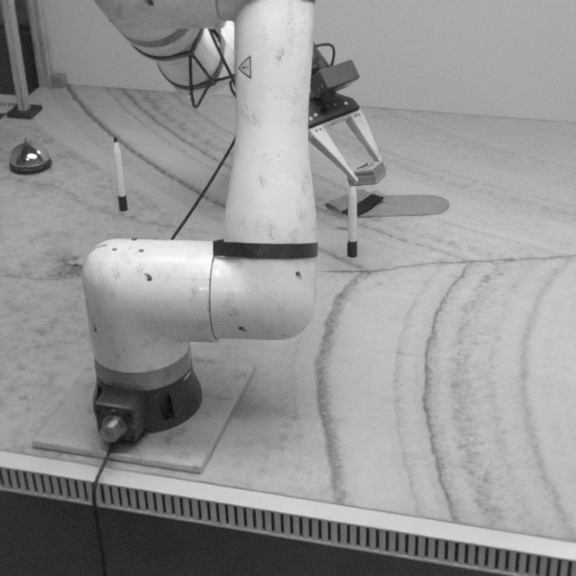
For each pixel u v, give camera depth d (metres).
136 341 1.606
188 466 1.613
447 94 2.607
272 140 1.557
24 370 1.837
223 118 2.645
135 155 2.494
